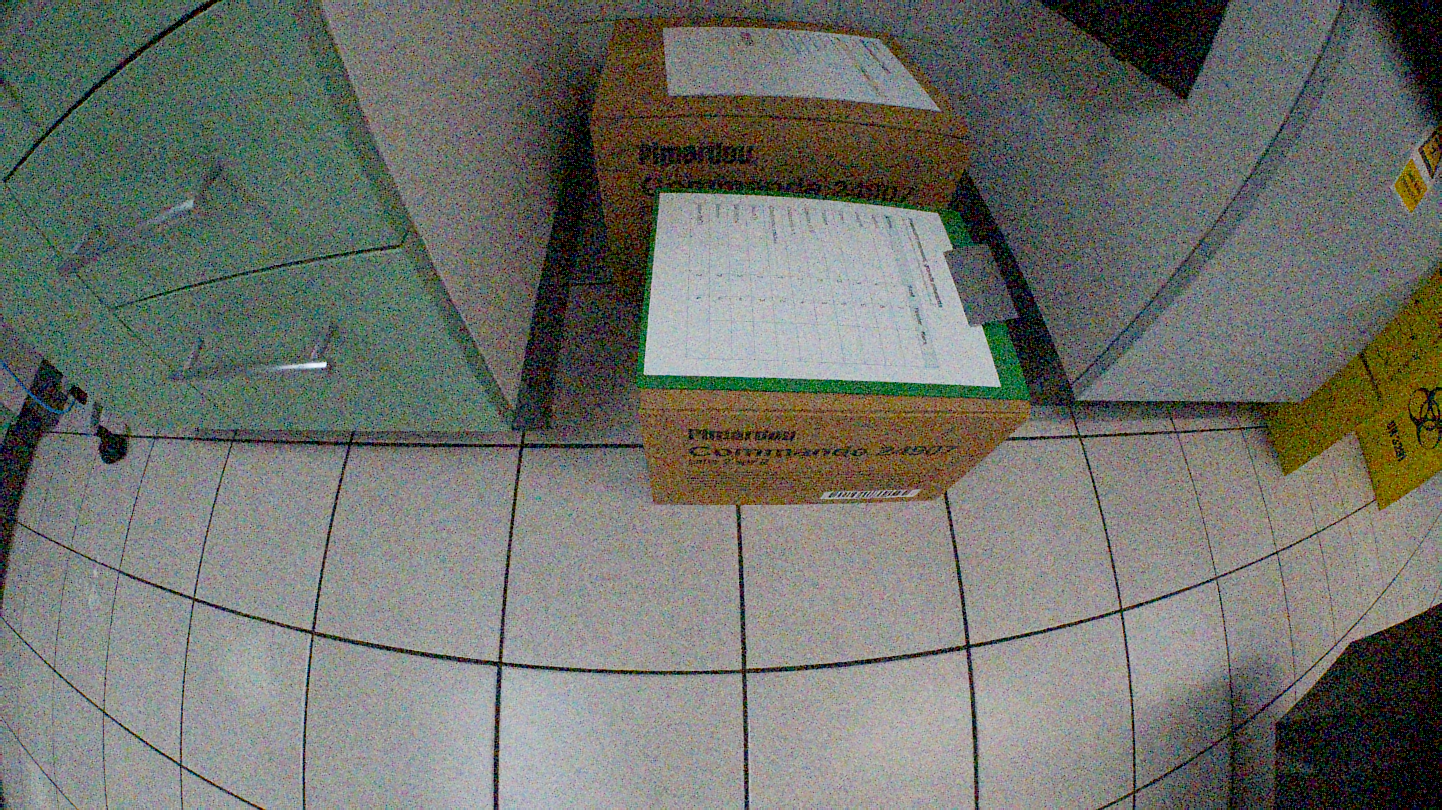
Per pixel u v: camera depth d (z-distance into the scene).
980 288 0.405
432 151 0.272
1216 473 0.544
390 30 0.197
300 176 0.199
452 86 0.284
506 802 0.394
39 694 0.309
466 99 0.309
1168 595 0.466
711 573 0.513
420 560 0.513
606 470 0.567
